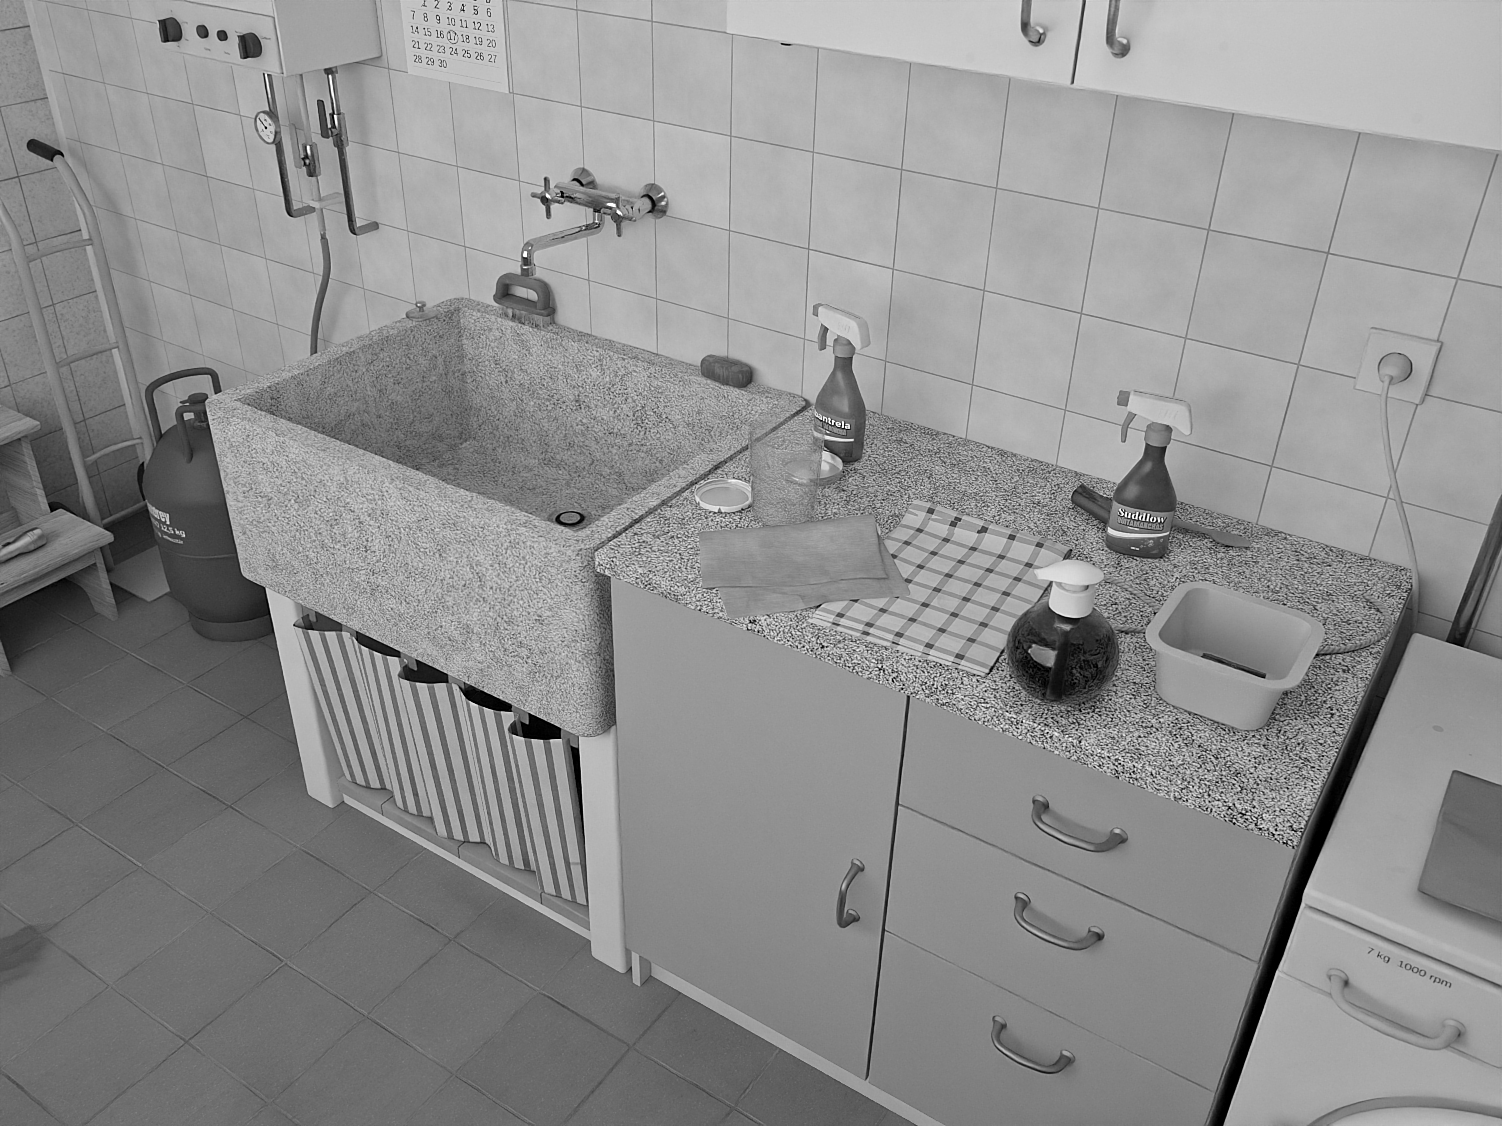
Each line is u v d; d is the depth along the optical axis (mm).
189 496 2848
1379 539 1781
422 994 2246
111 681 2950
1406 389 1665
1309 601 1701
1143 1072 1665
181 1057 2130
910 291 2013
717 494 1903
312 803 2633
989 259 1918
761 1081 2116
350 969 2287
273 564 2234
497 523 1851
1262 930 1466
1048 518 1866
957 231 1926
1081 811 1534
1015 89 1787
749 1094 2096
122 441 3460
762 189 2080
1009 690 1529
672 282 2263
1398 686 1619
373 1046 2156
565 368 2435
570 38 2157
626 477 2472
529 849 2341
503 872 2399
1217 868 1463
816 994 1971
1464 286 1589
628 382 2362
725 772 1861
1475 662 1665
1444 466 1693
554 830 2210
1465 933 1285
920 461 2003
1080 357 1906
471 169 2407
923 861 1718
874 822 1737
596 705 1937
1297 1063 1437
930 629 1618
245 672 2988
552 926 2379
